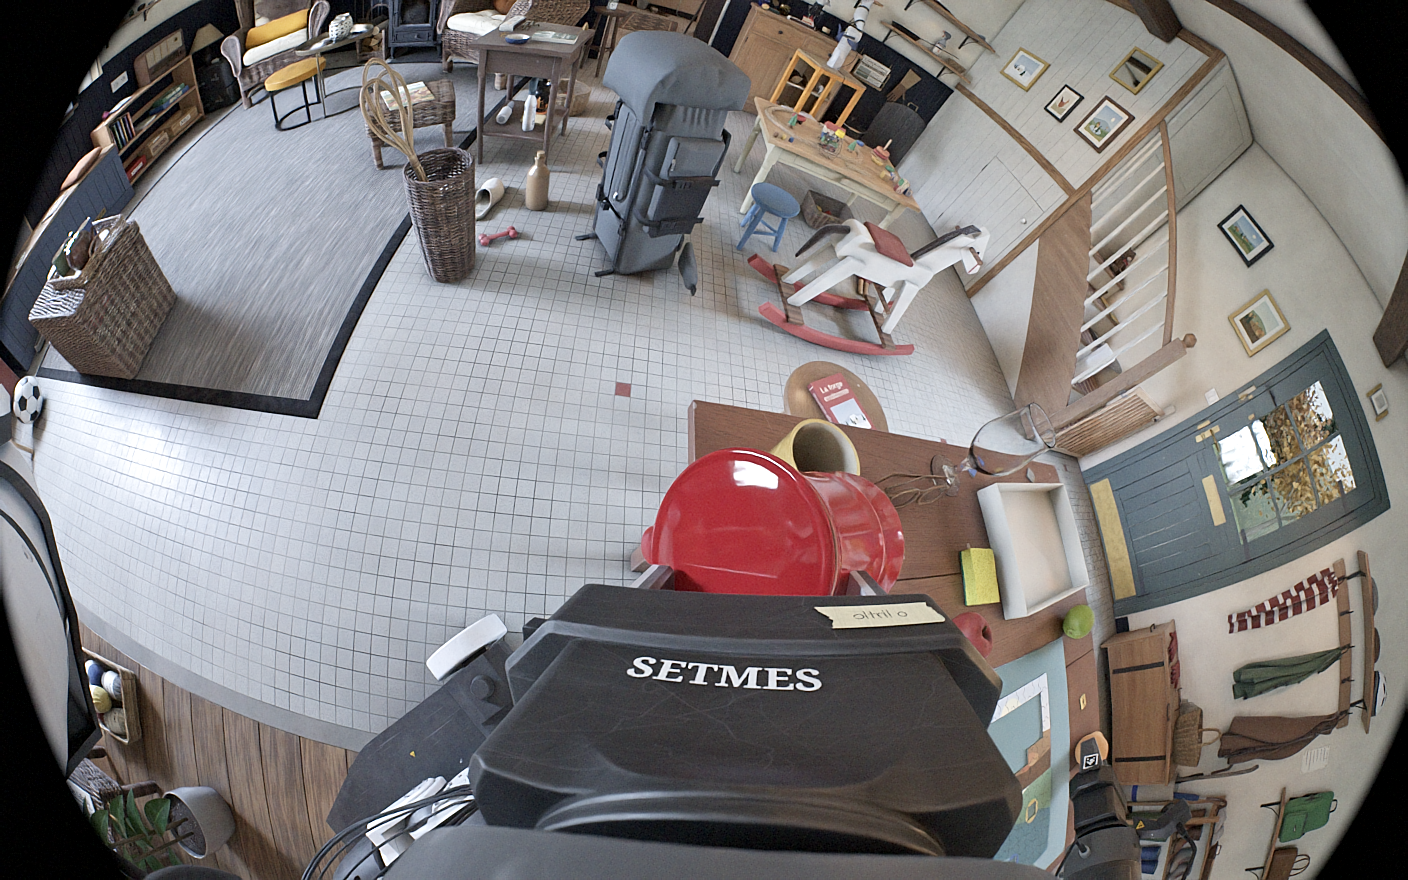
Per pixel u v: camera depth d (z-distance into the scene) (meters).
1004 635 0.501
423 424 0.981
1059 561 0.625
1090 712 0.517
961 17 1.889
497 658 0.686
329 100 1.284
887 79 2.493
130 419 0.456
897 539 0.206
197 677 0.406
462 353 1.105
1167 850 0.780
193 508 0.561
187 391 0.625
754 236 1.869
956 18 1.765
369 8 1.317
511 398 1.113
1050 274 1.970
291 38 0.864
